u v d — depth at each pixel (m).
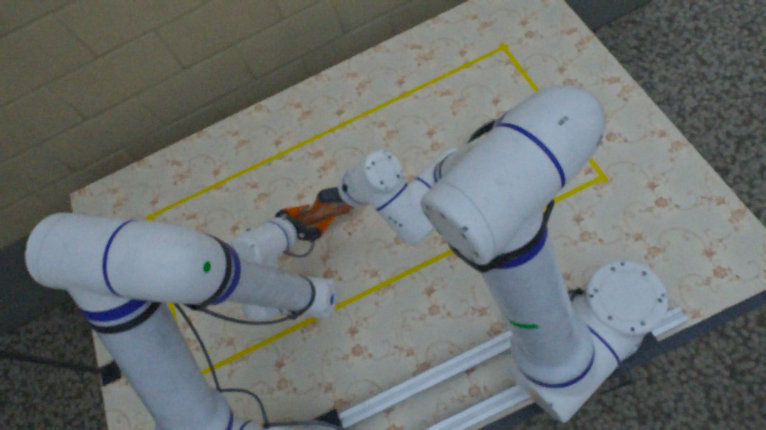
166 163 1.846
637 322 1.033
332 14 1.942
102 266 0.724
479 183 0.614
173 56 1.797
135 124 1.966
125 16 1.603
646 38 2.713
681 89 2.559
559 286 0.790
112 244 0.726
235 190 1.743
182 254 0.721
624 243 1.426
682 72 2.595
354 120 1.764
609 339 1.041
